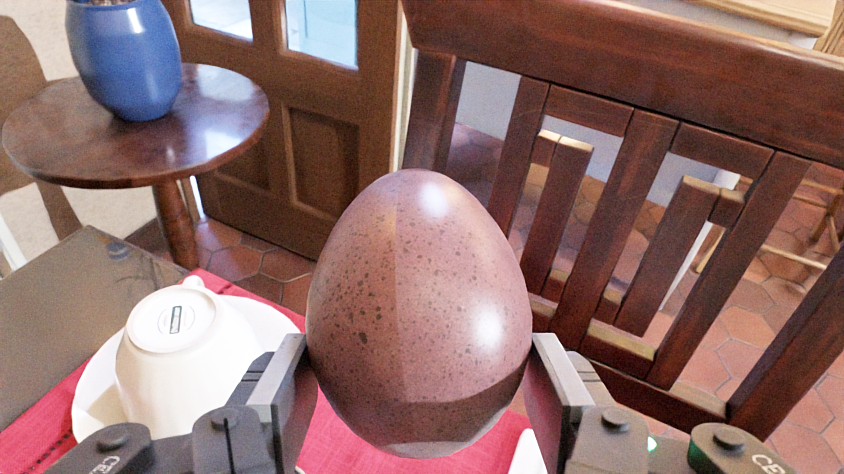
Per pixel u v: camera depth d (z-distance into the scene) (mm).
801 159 375
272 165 1497
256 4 1200
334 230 134
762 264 1858
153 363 357
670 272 460
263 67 1301
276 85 1317
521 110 453
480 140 2367
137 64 807
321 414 440
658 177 1726
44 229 1286
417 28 451
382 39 1113
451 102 482
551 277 518
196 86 1017
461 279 113
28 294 520
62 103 927
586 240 482
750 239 417
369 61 1158
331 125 1328
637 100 410
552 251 504
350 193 1439
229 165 1595
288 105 1350
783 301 1717
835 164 365
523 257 521
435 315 109
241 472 76
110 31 768
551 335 134
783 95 364
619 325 508
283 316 489
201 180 1690
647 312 488
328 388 120
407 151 516
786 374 447
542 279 523
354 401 114
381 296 111
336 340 114
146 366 359
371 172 1347
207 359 370
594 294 505
